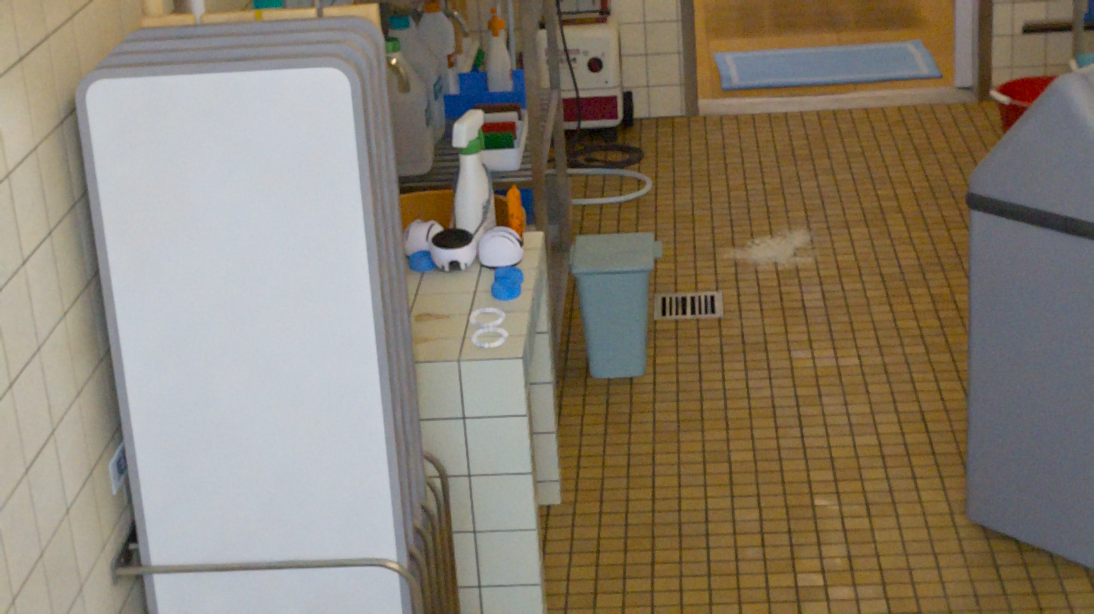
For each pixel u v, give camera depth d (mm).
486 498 3113
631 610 3307
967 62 6072
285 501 2378
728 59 6610
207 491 2379
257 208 2262
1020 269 3232
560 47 5723
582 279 4114
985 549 3418
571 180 5526
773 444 3863
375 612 2418
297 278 2286
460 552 3152
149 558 2412
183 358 2326
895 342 4294
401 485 2377
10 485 2044
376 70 2326
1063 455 3277
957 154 5506
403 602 2411
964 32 6038
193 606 2430
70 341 2261
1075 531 3305
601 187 5449
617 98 5768
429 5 4451
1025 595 3265
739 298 4603
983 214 3258
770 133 5817
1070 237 3135
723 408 4037
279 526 2389
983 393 3374
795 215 5119
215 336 2315
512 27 5201
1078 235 3117
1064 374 3225
